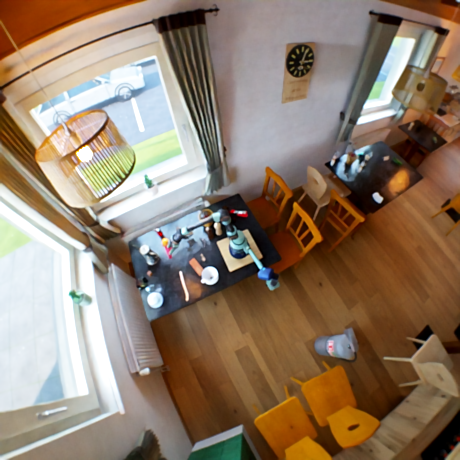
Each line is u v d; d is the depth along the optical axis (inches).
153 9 30.50
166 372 72.40
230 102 57.63
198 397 66.57
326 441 52.41
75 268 59.31
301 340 75.94
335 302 82.70
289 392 65.16
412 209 104.12
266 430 46.65
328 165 86.99
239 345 77.29
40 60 27.36
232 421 60.71
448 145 137.16
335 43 52.18
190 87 45.79
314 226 65.45
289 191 74.04
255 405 63.64
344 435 36.01
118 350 52.92
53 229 44.23
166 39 34.34
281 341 76.65
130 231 77.94
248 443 50.91
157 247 71.52
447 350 53.52
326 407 48.37
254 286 90.52
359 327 75.30
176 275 65.50
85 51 30.93
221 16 36.81
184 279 64.61
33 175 40.27
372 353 68.43
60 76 34.33
